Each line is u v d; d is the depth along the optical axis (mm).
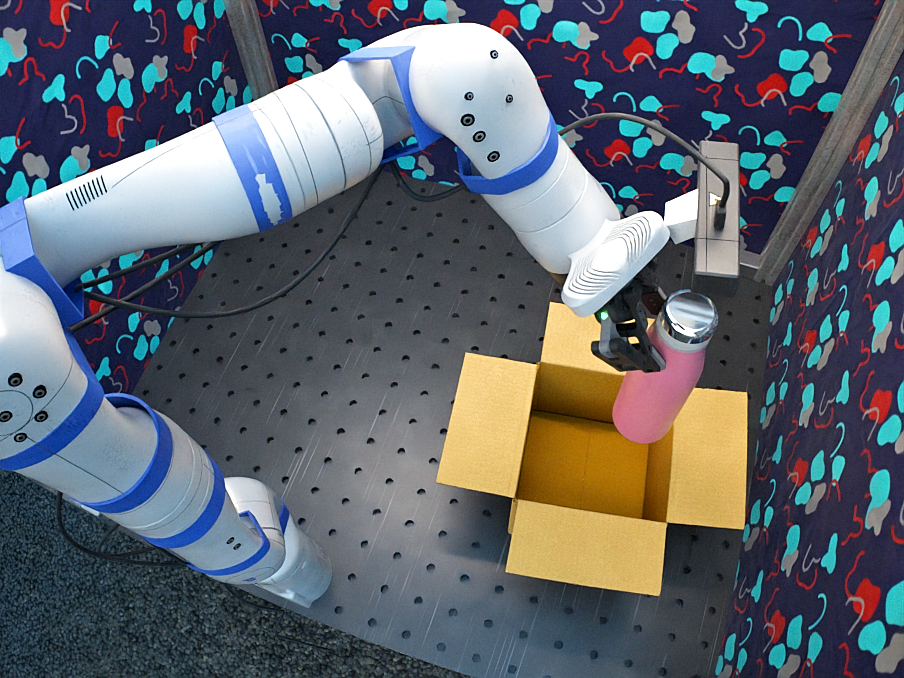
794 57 787
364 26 998
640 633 849
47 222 303
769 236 1093
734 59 830
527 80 370
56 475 332
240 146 314
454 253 1193
